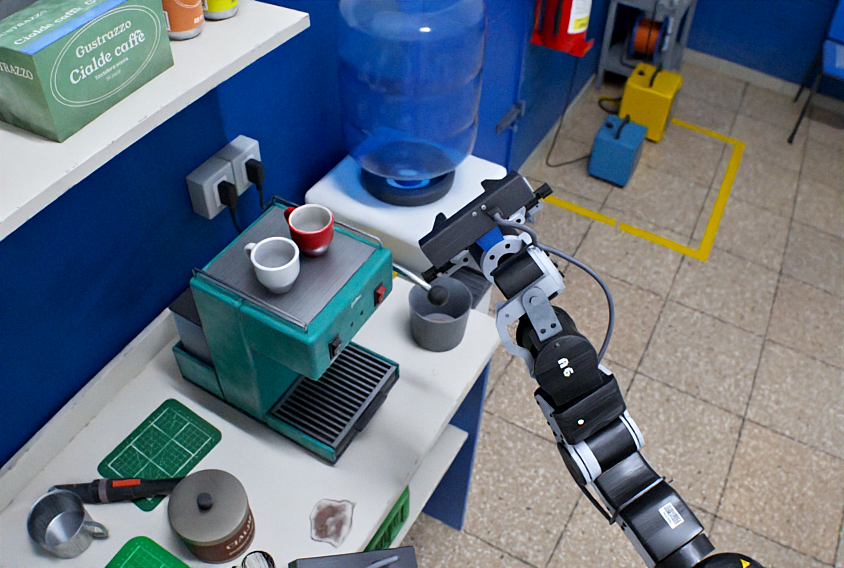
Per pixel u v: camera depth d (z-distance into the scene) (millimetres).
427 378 1188
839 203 3017
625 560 1847
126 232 1079
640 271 2666
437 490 1816
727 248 2771
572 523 1931
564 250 2742
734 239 2812
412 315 1191
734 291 2596
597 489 744
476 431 1532
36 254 928
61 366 1049
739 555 639
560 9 2282
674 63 3577
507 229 738
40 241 926
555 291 674
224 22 911
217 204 1194
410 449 1089
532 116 2868
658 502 688
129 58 754
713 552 1854
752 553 1846
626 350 2387
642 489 715
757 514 1934
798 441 2113
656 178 3096
